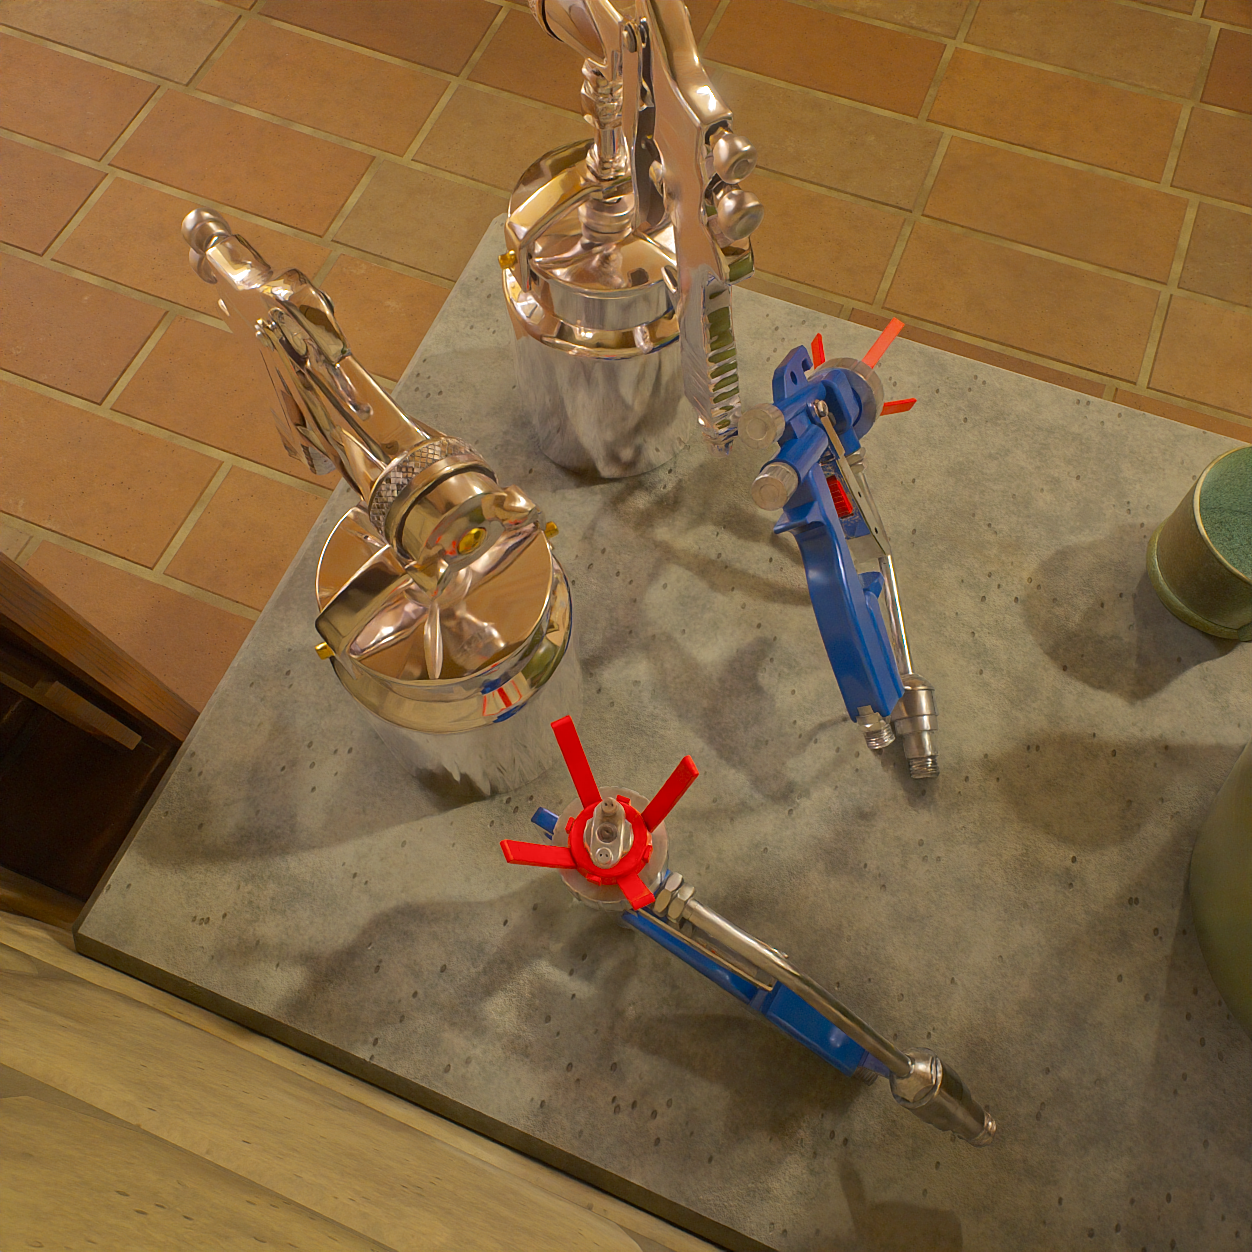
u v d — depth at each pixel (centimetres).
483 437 58.9
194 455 105.0
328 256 115.6
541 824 40.2
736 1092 45.5
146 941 47.9
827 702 52.7
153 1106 25.5
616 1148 44.6
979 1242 43.4
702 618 54.5
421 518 28.5
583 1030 46.4
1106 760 51.6
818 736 52.0
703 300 39.6
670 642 54.0
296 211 117.9
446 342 61.6
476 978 47.3
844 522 50.4
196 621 97.7
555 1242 29.3
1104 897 48.9
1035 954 47.9
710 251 36.8
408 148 122.0
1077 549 56.3
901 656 51.5
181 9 130.5
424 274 114.7
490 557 39.5
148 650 96.6
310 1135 29.3
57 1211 16.1
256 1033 47.2
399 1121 40.0
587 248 45.5
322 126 123.2
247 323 32.7
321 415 32.5
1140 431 59.3
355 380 29.7
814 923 48.3
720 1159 44.5
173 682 95.3
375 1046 46.2
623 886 34.0
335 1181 25.6
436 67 127.0
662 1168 44.3
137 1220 17.1
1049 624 54.5
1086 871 49.4
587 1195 42.6
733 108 124.6
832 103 124.9
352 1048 46.1
